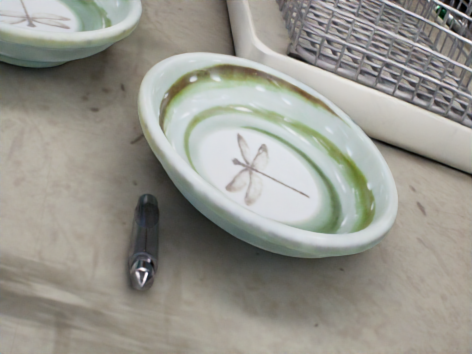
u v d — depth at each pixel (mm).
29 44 188
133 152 202
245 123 226
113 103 221
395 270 207
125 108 222
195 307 159
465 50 417
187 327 152
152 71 197
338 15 368
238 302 166
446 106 336
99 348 137
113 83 233
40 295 142
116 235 169
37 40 189
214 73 226
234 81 231
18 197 164
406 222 236
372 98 268
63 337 135
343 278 192
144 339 144
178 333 150
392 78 327
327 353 164
